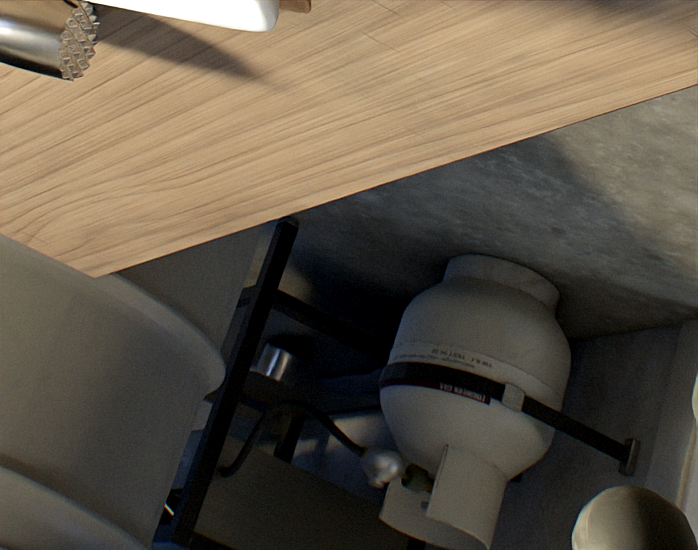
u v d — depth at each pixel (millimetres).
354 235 3385
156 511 2173
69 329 2034
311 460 4159
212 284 2209
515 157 2855
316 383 3719
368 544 3328
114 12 654
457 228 3194
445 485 3079
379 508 3356
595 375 3396
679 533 212
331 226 3381
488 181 2971
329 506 3306
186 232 844
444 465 3094
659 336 3291
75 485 2011
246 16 510
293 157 723
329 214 3330
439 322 3170
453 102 633
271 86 669
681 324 3254
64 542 2000
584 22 554
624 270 3122
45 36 637
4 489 1952
